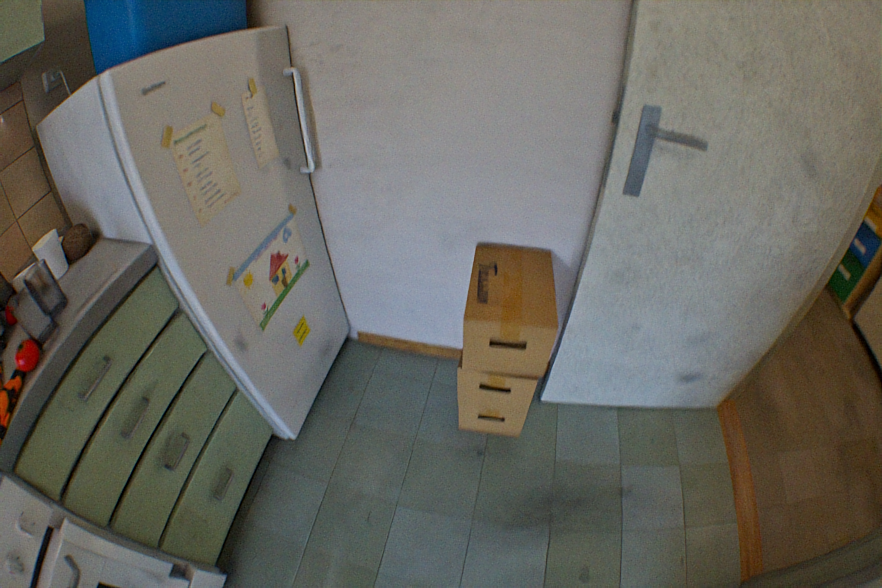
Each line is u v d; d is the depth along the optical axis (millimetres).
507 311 818
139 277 480
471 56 702
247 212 734
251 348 808
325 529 880
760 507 847
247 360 792
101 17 270
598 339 1014
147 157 414
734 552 743
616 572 782
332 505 947
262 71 649
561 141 804
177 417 599
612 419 1221
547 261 969
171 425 577
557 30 627
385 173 948
